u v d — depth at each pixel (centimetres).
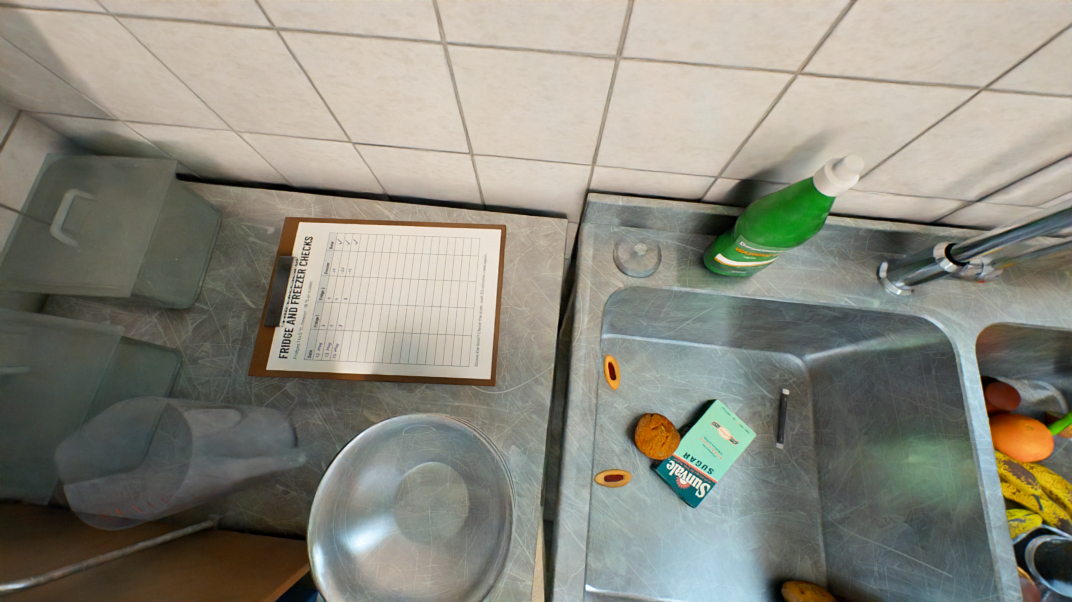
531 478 47.5
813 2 27.5
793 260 55.2
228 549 41.3
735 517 70.8
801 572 68.4
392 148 49.0
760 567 68.6
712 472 69.1
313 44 35.5
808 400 76.3
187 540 42.1
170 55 38.6
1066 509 69.1
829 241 54.1
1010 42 28.6
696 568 68.6
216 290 54.2
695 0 28.2
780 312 58.1
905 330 57.0
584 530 46.0
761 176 46.2
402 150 49.1
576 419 49.3
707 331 71.2
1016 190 43.6
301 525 46.2
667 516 70.9
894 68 31.5
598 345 52.0
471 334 52.0
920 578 52.8
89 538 40.5
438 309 53.0
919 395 55.8
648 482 72.4
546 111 40.1
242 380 50.8
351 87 40.0
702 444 70.2
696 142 42.0
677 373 77.9
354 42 34.8
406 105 41.5
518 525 46.1
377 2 31.0
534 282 54.4
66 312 53.4
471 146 46.9
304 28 34.0
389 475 42.3
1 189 49.2
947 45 29.3
